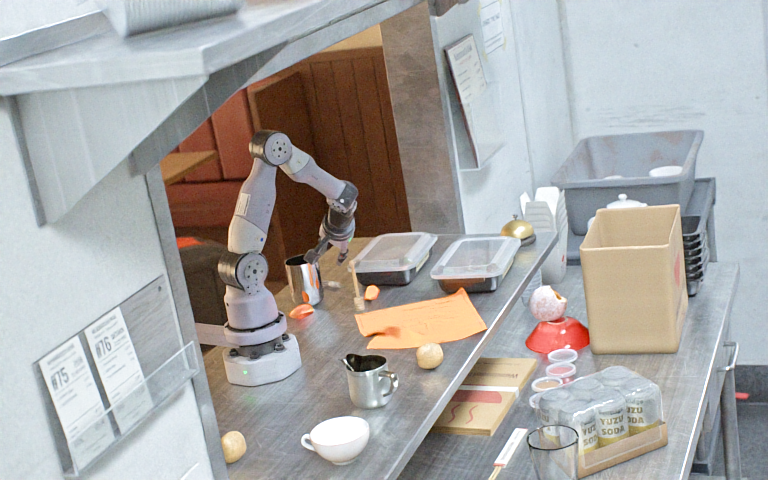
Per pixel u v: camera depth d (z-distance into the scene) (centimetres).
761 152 376.8
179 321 171.2
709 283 288.7
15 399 139.0
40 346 143.3
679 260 266.3
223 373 227.0
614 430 211.3
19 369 139.7
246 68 151.0
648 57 379.6
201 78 129.5
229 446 188.2
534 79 354.6
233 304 217.2
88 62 128.4
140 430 162.1
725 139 379.6
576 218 343.3
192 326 174.3
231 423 204.9
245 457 191.7
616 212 275.8
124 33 141.9
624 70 383.8
